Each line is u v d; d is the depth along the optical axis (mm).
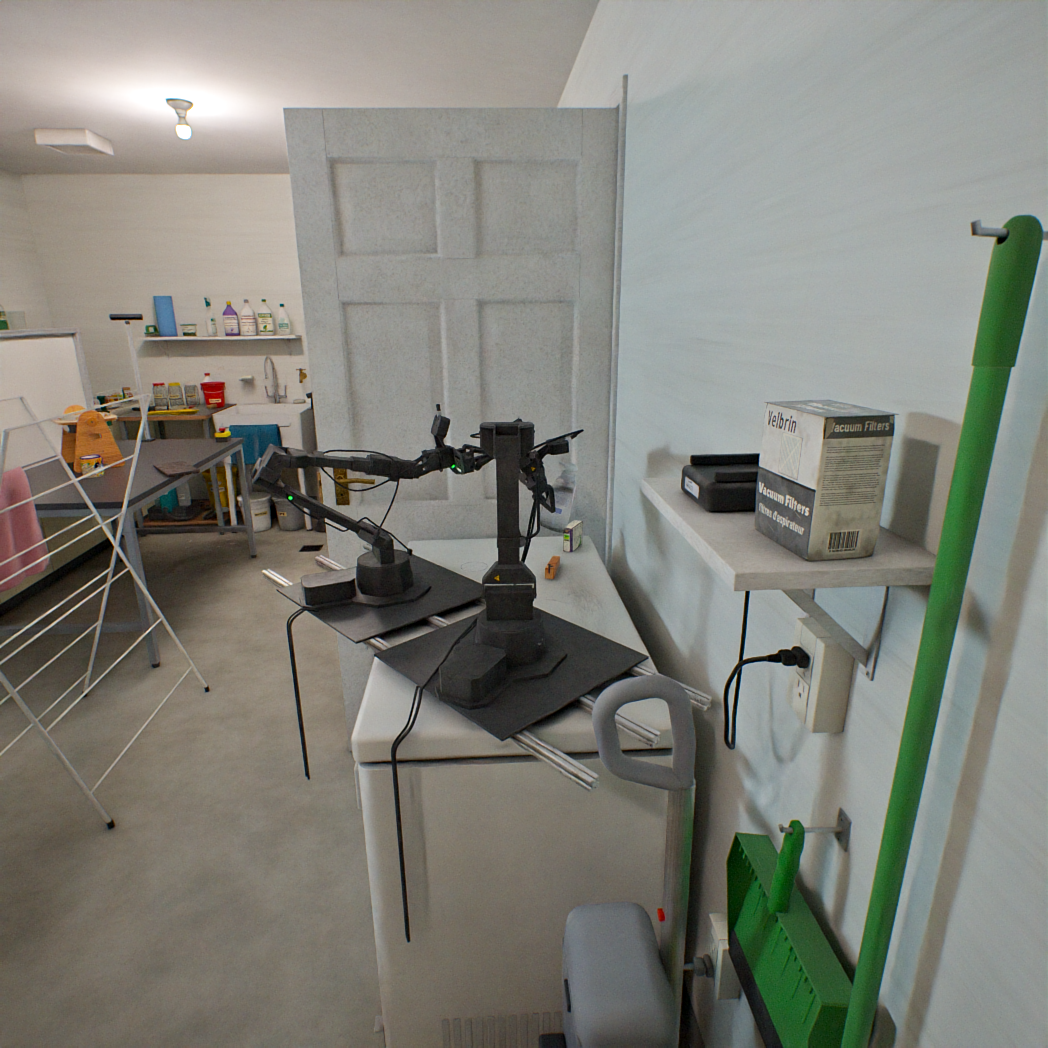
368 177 1860
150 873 1904
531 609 1258
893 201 662
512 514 1210
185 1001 1548
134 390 4925
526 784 1150
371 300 1954
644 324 1655
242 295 4895
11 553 2165
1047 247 486
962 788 589
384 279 1937
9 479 2192
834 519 586
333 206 1877
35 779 2295
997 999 555
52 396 3693
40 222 4674
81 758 2401
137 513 4726
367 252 1924
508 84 2869
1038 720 505
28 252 4637
